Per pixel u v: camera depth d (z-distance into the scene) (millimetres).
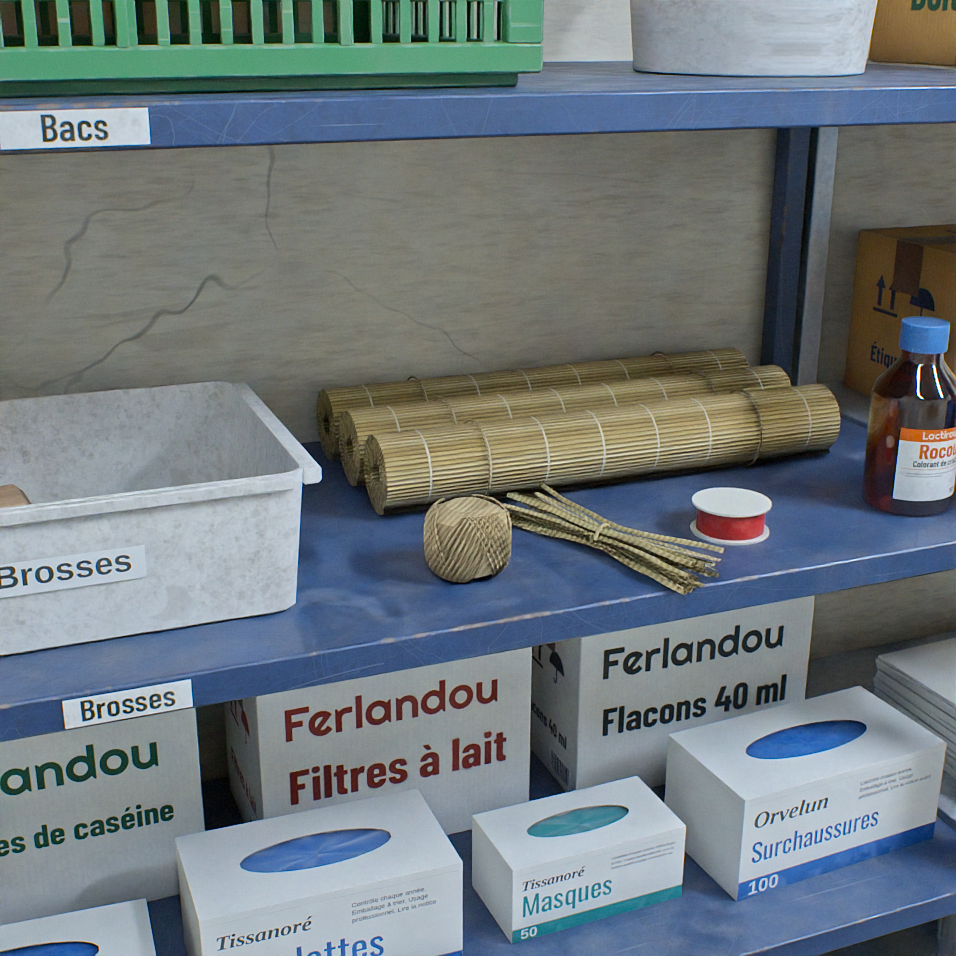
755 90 990
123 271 1357
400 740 1397
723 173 1581
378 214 1439
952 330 1496
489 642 1054
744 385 1457
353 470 1328
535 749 1616
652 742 1528
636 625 1103
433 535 1106
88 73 859
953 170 1705
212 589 1029
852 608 1876
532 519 1233
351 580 1123
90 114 820
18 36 1189
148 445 1256
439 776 1430
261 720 1328
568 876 1291
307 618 1053
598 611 1084
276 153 1378
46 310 1341
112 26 1218
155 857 1334
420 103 897
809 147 1587
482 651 1054
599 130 952
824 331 1708
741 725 1449
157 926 1312
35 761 1251
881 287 1604
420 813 1289
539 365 1570
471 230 1485
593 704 1481
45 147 816
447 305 1502
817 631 1865
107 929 1200
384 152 1420
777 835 1347
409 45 933
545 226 1517
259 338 1433
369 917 1198
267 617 1054
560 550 1186
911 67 1367
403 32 932
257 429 1162
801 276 1634
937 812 1517
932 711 1594
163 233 1360
